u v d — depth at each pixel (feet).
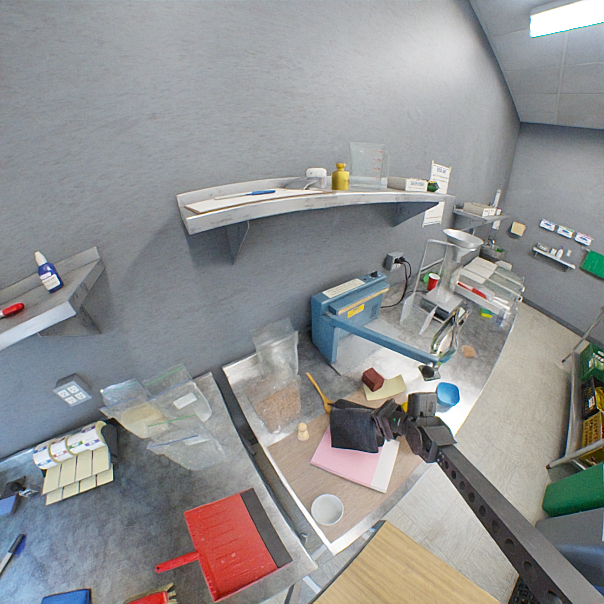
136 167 1.170
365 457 1.824
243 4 0.757
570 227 5.402
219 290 2.204
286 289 2.743
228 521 1.323
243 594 0.824
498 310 3.501
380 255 3.541
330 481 1.672
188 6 0.623
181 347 2.242
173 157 1.302
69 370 1.453
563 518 1.524
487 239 8.365
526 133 5.317
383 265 3.744
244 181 1.762
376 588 0.818
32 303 0.764
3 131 0.449
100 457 1.468
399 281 4.414
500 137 4.501
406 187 2.100
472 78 2.440
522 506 2.334
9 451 1.098
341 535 1.245
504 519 0.378
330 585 0.873
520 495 2.530
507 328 3.218
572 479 1.905
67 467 1.255
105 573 0.709
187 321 2.143
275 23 0.956
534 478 2.689
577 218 4.988
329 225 2.604
